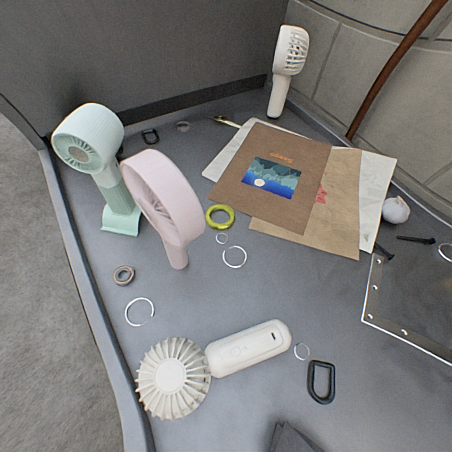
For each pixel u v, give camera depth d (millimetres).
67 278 1203
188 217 209
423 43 488
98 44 393
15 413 941
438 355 322
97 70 416
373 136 620
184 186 203
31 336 1053
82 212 413
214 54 511
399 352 321
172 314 332
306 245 404
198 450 257
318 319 340
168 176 200
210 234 405
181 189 202
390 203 423
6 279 1182
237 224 419
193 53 485
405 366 313
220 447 258
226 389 287
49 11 358
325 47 623
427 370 314
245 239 403
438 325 345
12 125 1812
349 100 632
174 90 527
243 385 291
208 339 317
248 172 487
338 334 330
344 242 409
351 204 456
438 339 335
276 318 337
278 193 459
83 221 404
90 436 899
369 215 436
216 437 262
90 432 903
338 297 359
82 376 981
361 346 322
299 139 553
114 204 367
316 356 313
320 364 301
